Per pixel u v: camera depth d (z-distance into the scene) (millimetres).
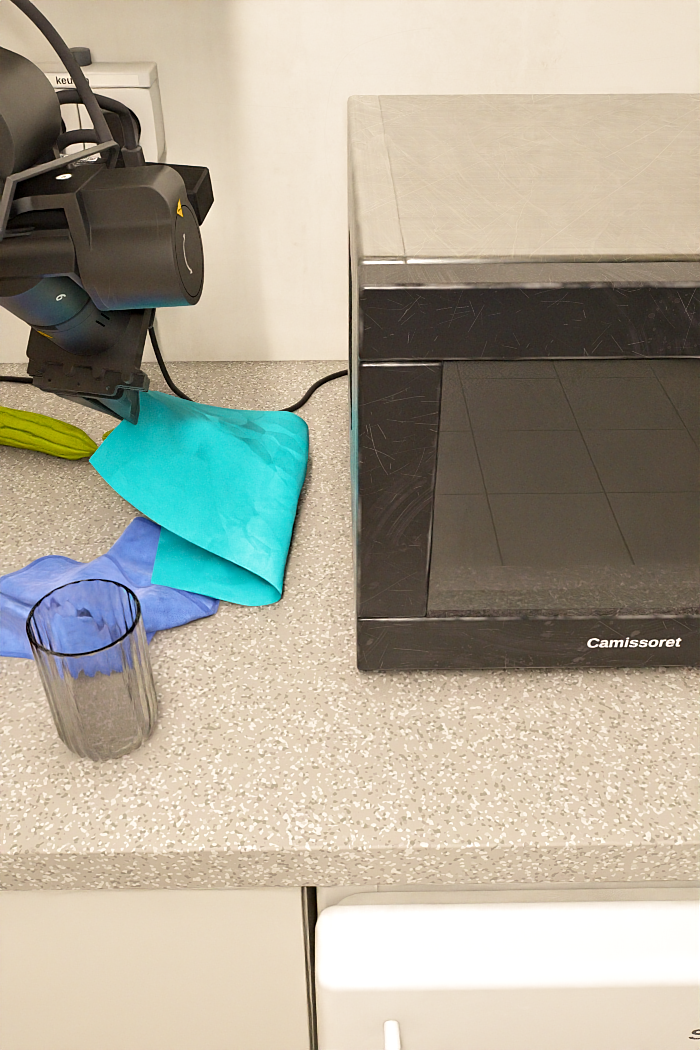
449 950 543
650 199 558
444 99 754
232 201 913
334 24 821
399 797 563
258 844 537
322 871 549
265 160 890
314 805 559
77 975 658
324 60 839
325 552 750
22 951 638
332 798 563
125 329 592
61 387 600
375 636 607
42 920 615
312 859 542
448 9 816
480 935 550
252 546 694
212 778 574
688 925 555
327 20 819
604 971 535
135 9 812
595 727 606
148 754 589
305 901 641
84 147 839
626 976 535
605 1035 572
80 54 810
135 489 676
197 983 668
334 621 686
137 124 824
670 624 605
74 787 569
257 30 823
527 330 478
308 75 846
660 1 815
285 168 895
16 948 635
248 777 575
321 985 537
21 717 613
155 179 478
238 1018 700
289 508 740
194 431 730
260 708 619
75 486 824
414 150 640
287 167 894
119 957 645
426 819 551
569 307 471
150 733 602
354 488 623
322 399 946
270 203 915
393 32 826
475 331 478
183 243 497
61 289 510
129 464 679
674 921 557
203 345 1005
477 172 601
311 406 935
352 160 628
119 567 697
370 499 541
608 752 590
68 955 642
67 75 800
